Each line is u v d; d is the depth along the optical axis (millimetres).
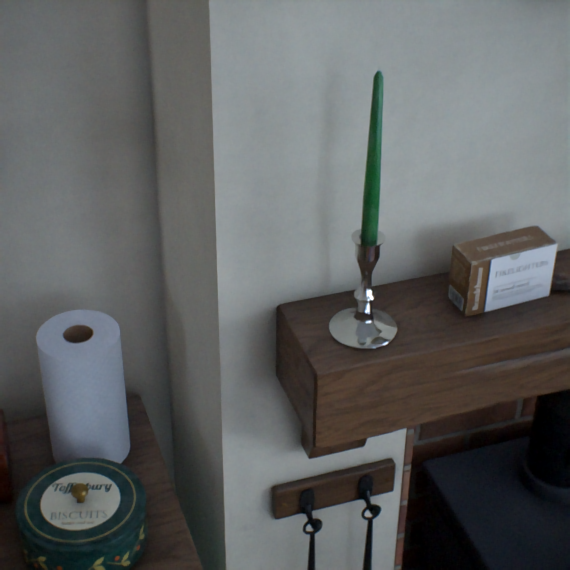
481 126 1481
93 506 1639
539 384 1557
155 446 1858
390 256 1551
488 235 1587
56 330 1730
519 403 2313
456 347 1468
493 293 1508
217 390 1605
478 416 2295
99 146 1713
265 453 1677
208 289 1543
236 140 1375
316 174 1439
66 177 1723
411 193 1504
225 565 1788
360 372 1436
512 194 1561
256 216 1444
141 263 1851
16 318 1831
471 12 1384
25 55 1600
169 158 1641
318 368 1423
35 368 1896
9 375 1887
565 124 1524
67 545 1580
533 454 2129
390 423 1503
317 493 1736
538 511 2116
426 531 2305
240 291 1501
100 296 1860
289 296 1532
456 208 1542
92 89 1660
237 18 1290
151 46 1623
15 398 1916
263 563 1808
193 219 1556
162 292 1895
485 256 1476
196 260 1586
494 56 1429
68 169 1717
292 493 1719
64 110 1663
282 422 1654
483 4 1383
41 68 1618
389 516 1845
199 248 1552
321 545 1830
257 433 1650
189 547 1682
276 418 1646
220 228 1437
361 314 1465
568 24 1439
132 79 1671
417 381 1478
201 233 1523
